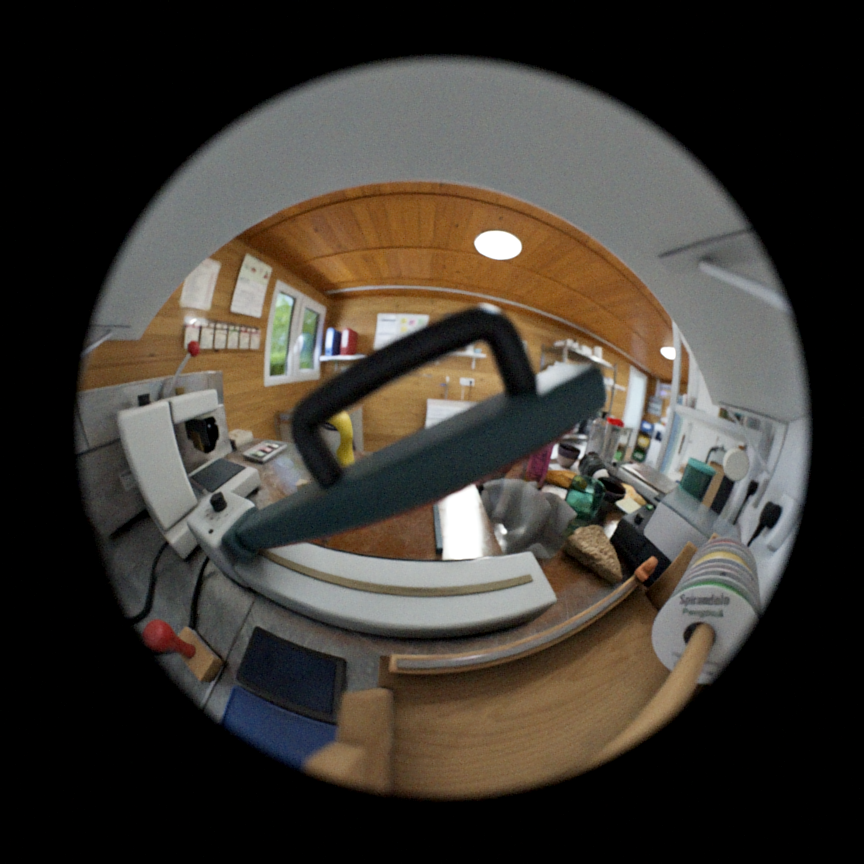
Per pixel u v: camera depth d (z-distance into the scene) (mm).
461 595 128
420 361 72
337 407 73
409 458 73
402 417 2291
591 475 404
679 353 256
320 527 77
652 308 642
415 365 73
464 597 125
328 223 505
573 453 492
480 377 2237
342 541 170
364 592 117
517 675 53
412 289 1723
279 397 1220
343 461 360
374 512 75
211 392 145
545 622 114
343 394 70
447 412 1791
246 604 60
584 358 1897
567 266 805
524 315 2034
